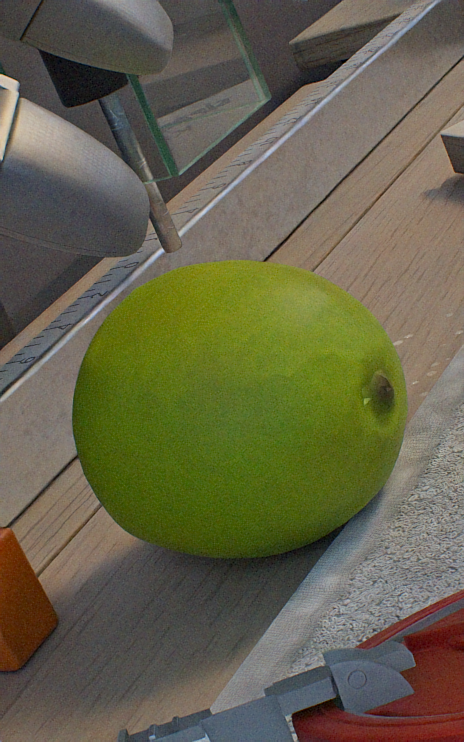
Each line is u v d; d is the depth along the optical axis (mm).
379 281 484
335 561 330
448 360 411
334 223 554
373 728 201
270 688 227
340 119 601
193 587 353
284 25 1074
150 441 320
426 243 498
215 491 318
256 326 318
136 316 330
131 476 325
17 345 571
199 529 326
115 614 356
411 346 429
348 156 602
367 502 336
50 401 444
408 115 651
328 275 507
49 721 324
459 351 401
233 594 343
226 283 327
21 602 350
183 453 317
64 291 707
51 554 399
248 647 321
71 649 349
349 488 325
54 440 443
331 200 581
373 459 326
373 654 225
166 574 364
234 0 1026
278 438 314
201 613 341
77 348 457
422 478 347
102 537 396
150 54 329
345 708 219
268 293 323
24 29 321
